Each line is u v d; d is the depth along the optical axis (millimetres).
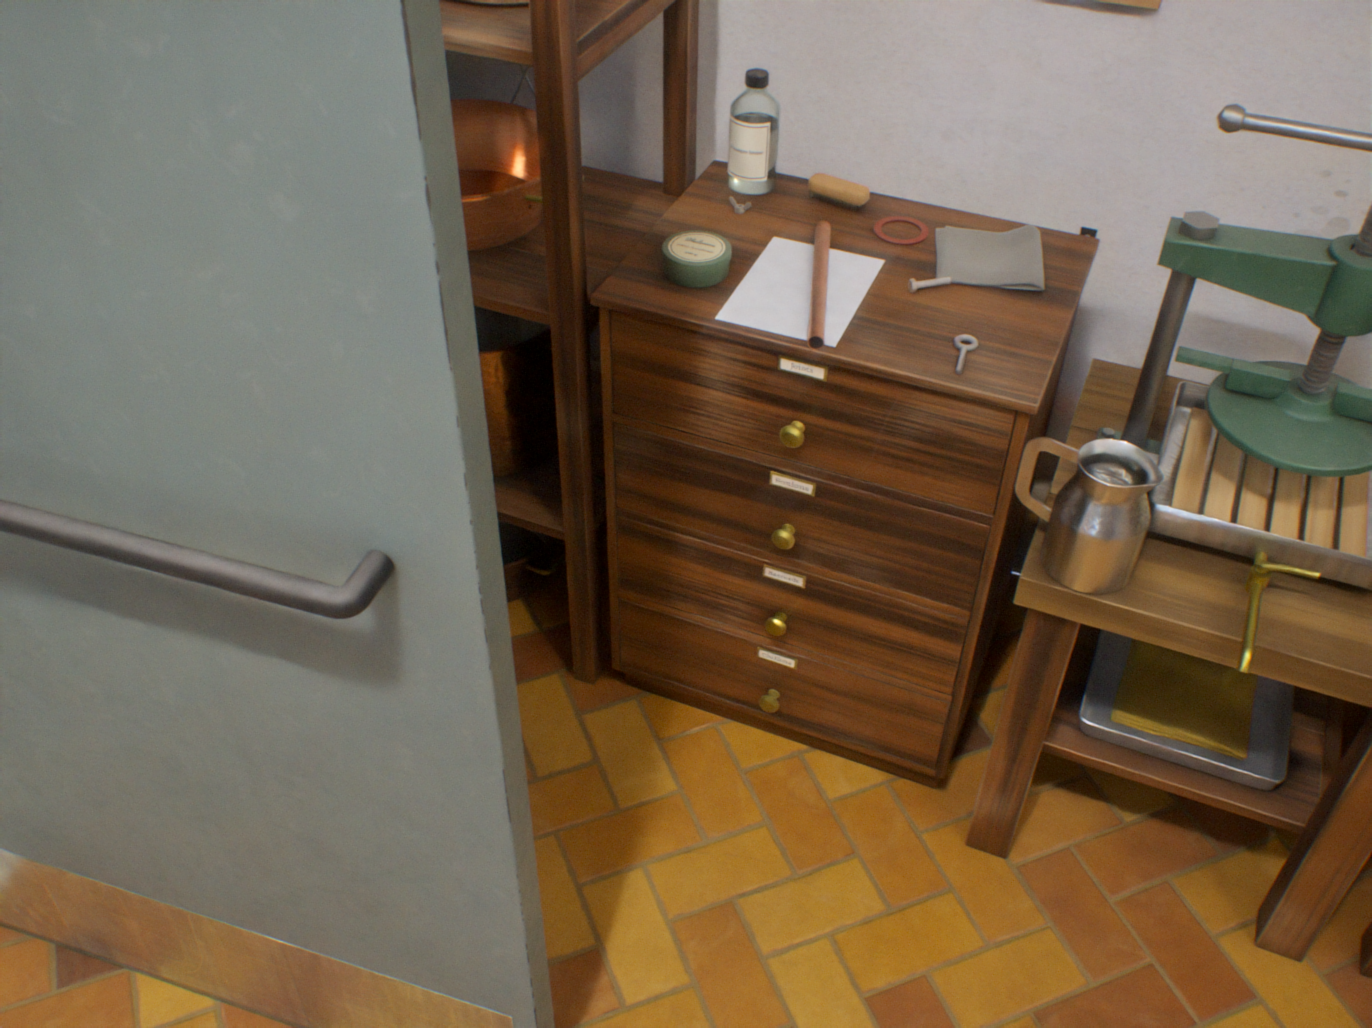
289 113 844
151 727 1425
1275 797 1913
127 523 1194
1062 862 2083
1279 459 1615
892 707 2057
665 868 2066
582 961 1943
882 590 1907
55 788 1600
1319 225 1936
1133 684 2057
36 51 877
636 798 2166
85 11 843
